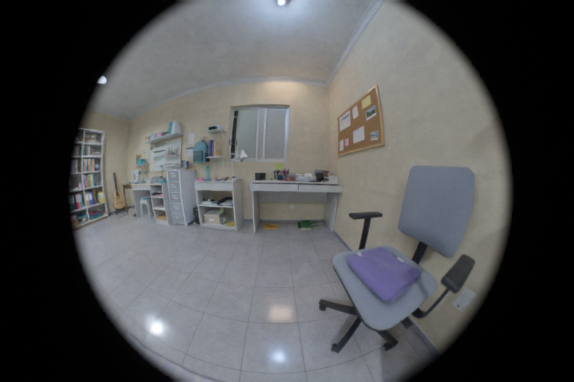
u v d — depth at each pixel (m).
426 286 0.235
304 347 0.342
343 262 0.514
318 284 0.839
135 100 0.938
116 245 0.538
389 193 0.776
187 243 1.177
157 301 0.358
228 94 1.694
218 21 0.408
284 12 0.445
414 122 0.478
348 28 0.558
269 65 1.358
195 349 0.201
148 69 0.544
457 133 0.221
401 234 0.625
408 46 0.243
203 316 0.430
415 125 0.477
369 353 0.228
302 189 1.512
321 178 1.828
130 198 1.737
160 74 0.789
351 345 0.310
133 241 0.785
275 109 1.934
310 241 1.543
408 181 0.543
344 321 0.482
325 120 1.930
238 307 0.578
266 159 2.077
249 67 1.354
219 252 1.158
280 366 0.229
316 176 2.000
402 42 0.260
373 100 0.799
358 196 1.211
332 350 0.292
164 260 0.773
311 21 0.555
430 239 0.349
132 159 1.589
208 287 0.679
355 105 1.094
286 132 2.025
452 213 0.253
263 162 1.973
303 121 1.908
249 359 0.247
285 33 0.752
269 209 2.111
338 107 1.533
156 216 1.454
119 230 0.801
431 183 0.387
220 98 1.692
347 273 0.439
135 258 0.583
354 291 0.340
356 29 0.535
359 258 0.452
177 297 0.480
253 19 0.501
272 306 0.628
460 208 0.215
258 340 0.371
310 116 1.900
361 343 0.305
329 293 0.736
